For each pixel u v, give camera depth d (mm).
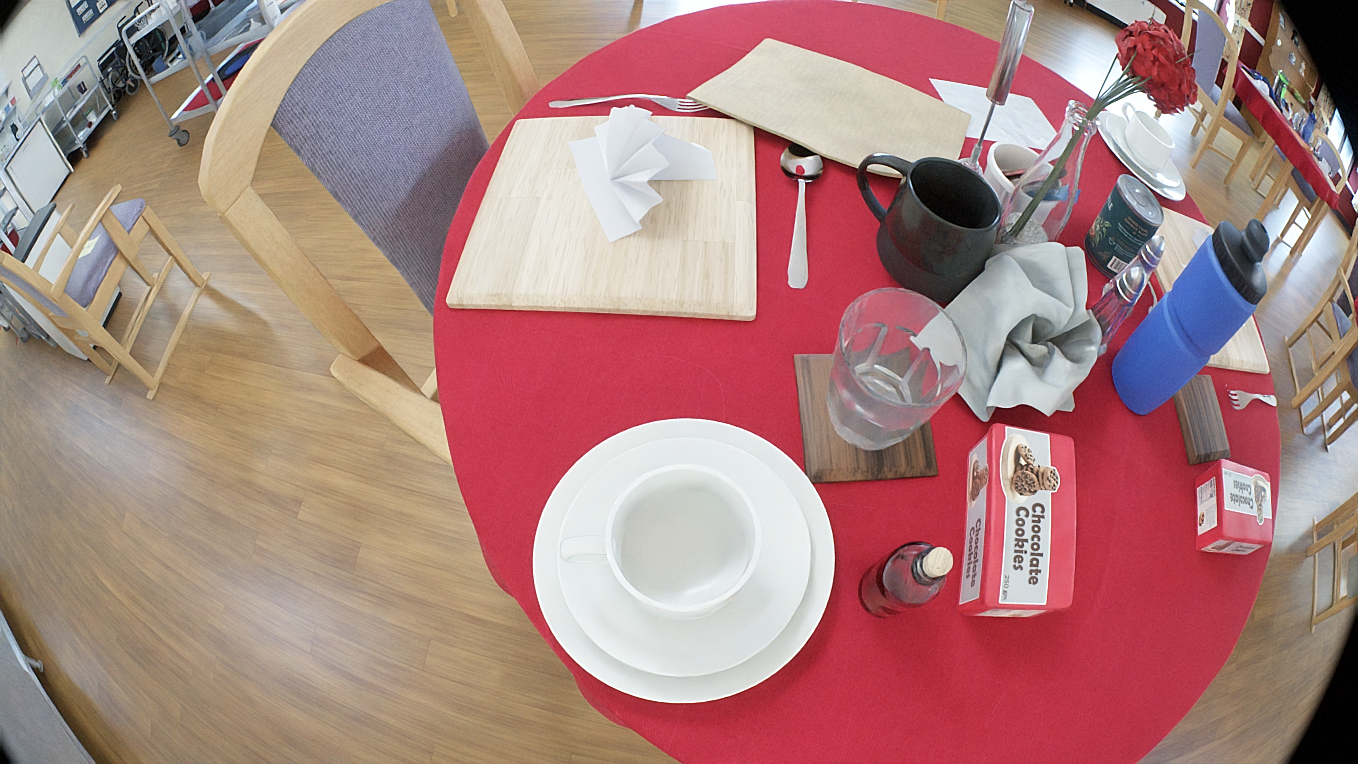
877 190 524
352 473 1240
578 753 950
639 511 363
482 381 451
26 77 1592
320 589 1113
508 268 486
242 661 1021
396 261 659
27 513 1195
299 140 481
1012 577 308
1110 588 332
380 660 1041
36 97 1921
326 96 475
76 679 901
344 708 985
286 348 1420
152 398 1380
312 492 1222
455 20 2250
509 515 401
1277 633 714
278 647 1045
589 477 398
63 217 1054
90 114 2569
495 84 1902
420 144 604
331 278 1520
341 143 516
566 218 508
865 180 454
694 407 431
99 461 1293
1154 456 376
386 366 681
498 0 627
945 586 356
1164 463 372
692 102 598
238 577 1122
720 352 450
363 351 641
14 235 1167
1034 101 614
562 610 357
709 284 465
